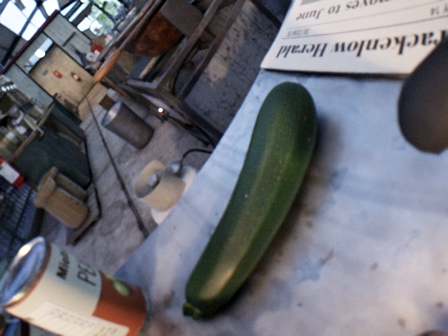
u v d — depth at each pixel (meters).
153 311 0.118
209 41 1.644
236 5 1.090
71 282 0.122
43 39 6.361
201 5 1.490
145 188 0.923
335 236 0.079
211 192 0.205
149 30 1.123
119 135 2.172
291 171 0.126
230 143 0.242
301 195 0.126
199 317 0.085
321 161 0.133
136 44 1.166
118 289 0.134
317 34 0.225
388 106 0.110
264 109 0.169
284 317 0.054
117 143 2.807
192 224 0.187
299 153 0.132
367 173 0.093
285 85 0.173
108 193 1.950
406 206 0.052
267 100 0.174
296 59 0.232
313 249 0.084
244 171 0.144
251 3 1.117
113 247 1.242
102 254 1.244
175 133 1.890
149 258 0.184
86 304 0.109
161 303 0.123
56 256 0.139
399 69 0.111
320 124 0.158
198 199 0.211
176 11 1.029
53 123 3.882
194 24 1.028
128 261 0.199
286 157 0.132
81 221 1.668
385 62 0.127
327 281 0.057
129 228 1.313
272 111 0.160
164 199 0.778
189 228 0.186
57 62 9.658
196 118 0.917
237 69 1.014
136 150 2.234
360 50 0.158
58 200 1.703
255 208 0.118
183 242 0.175
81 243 1.533
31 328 0.109
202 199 0.207
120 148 2.605
